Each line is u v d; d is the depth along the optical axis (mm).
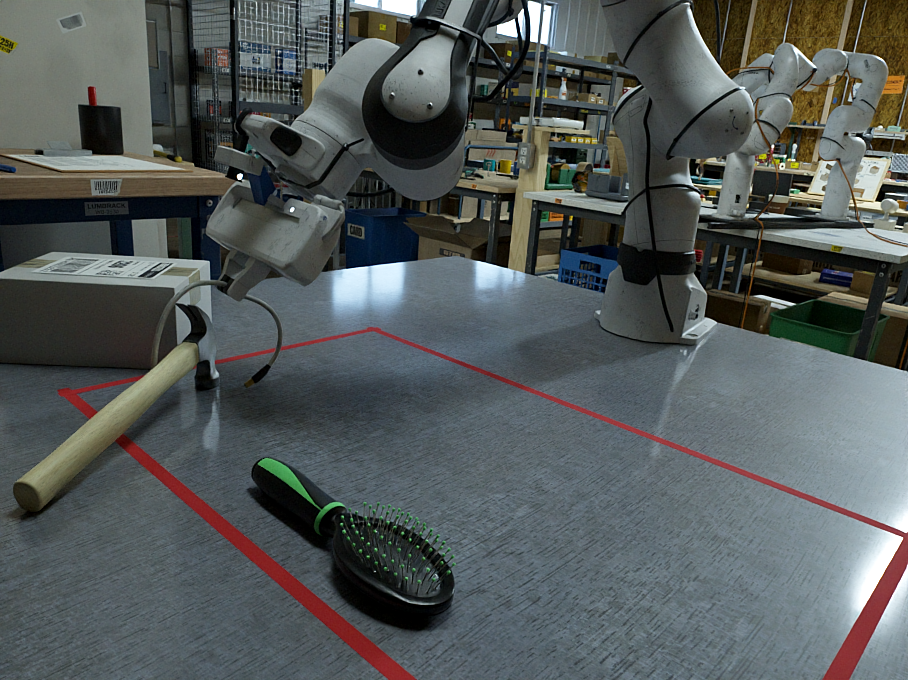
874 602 495
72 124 1560
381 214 4461
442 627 438
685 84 939
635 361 981
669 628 453
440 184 739
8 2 1417
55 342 789
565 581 492
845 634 460
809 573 524
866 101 2538
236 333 961
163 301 784
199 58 6243
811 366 1023
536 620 451
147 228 1741
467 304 1210
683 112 946
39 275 783
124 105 1625
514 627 443
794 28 8956
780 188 3275
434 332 1038
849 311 2725
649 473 659
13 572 454
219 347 901
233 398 750
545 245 6619
